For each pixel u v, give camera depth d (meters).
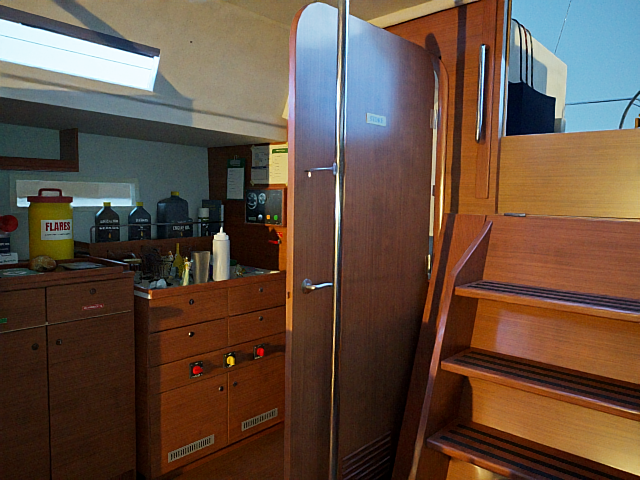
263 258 2.898
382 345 1.916
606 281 1.659
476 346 1.874
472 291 1.708
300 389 1.587
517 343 1.785
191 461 2.322
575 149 1.810
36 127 2.466
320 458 1.686
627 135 1.702
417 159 2.010
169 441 2.226
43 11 1.706
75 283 1.954
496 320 1.852
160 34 2.011
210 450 2.399
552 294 1.632
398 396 2.028
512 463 1.525
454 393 1.815
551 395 1.477
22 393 1.838
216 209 3.047
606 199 1.753
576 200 1.817
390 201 1.888
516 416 1.724
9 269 2.033
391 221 1.903
